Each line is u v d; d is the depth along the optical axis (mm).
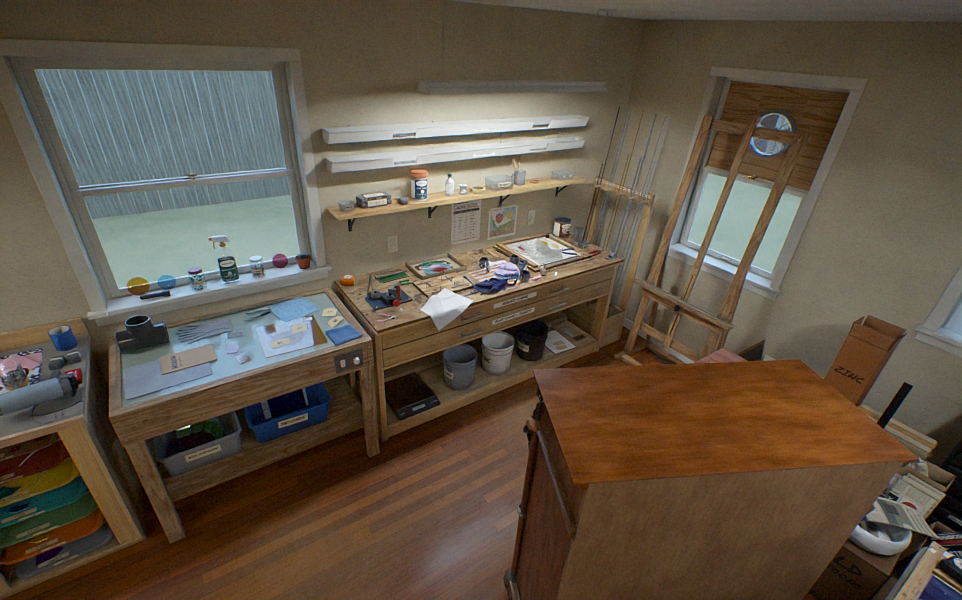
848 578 2105
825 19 2480
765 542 1448
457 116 2948
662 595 1540
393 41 2535
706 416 1427
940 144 2322
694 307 3337
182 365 2190
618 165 3961
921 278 2508
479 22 2756
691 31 3188
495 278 2998
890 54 2392
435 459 2875
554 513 1509
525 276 3041
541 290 3185
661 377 1585
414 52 2623
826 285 2890
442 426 3120
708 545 1417
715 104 3238
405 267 3188
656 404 1464
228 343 2380
